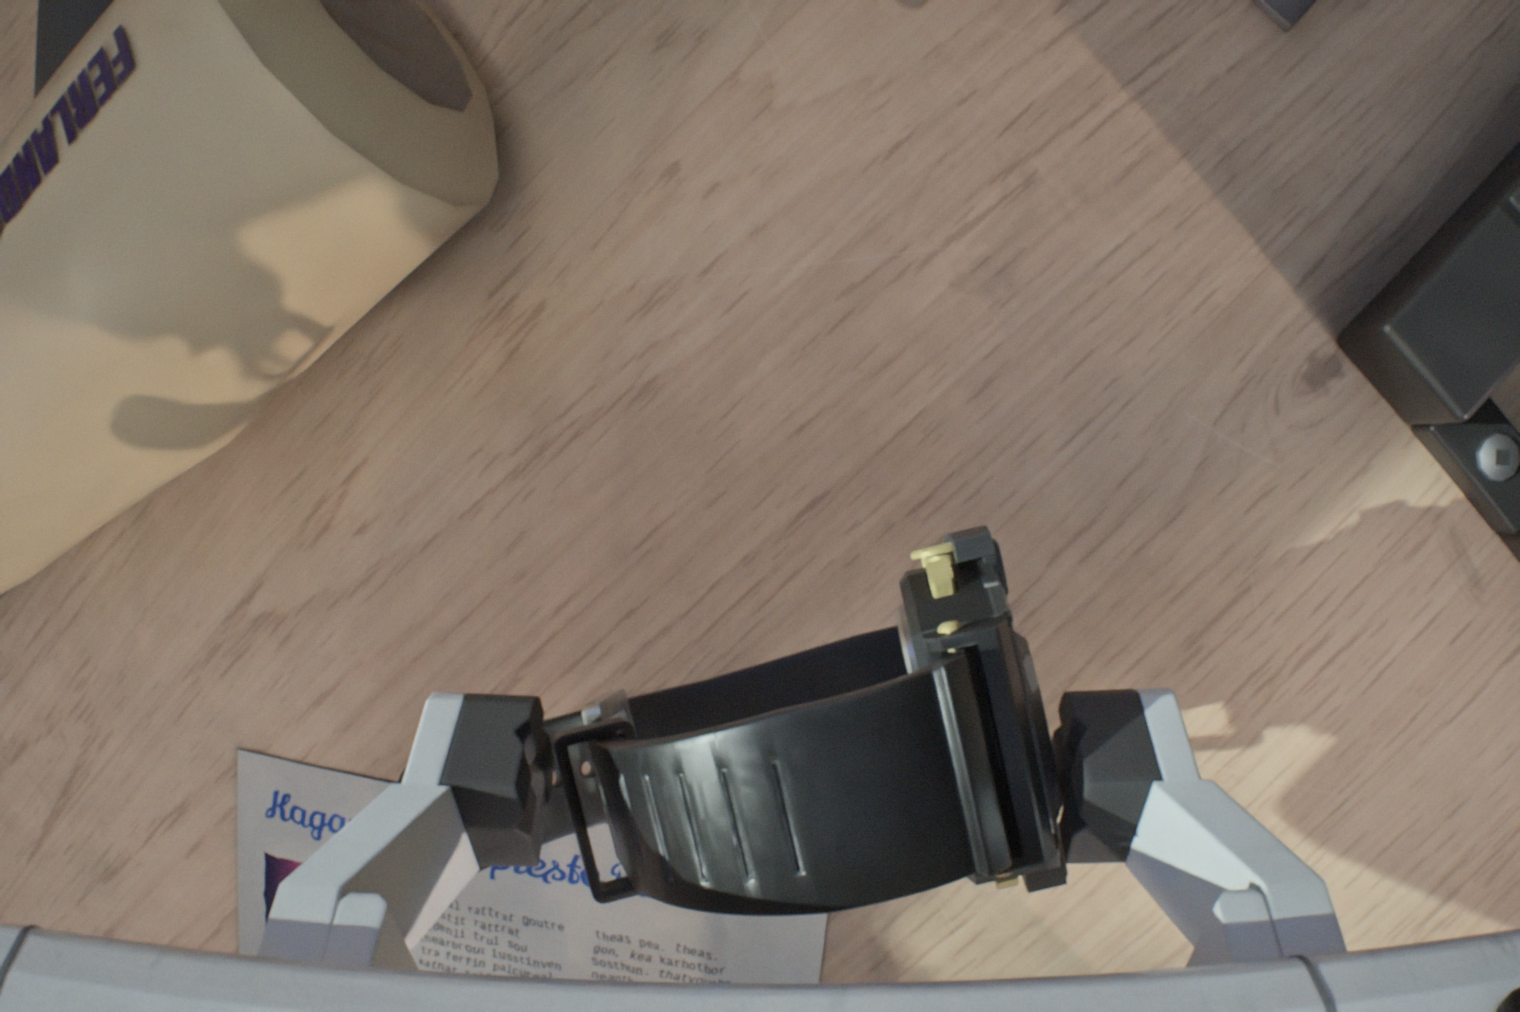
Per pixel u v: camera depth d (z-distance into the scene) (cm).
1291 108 22.4
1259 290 22.7
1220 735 23.2
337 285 20.3
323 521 26.3
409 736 26.2
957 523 24.0
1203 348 23.0
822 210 24.1
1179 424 23.1
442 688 26.0
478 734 14.4
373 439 26.0
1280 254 22.6
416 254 21.3
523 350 25.3
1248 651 23.1
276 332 20.5
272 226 18.5
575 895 25.6
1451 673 22.3
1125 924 23.7
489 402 25.5
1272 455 22.8
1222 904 11.9
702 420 24.7
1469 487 21.4
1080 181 23.2
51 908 28.4
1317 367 22.6
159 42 17.0
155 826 27.6
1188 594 23.2
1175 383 23.1
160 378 20.0
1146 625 23.4
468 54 25.3
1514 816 22.2
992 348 23.7
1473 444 21.0
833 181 24.1
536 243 25.2
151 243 18.2
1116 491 23.4
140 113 17.3
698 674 25.0
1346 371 22.5
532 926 25.8
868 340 24.1
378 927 12.0
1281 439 22.8
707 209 24.5
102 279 18.4
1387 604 22.5
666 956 25.3
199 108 17.1
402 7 21.3
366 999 10.6
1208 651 23.2
